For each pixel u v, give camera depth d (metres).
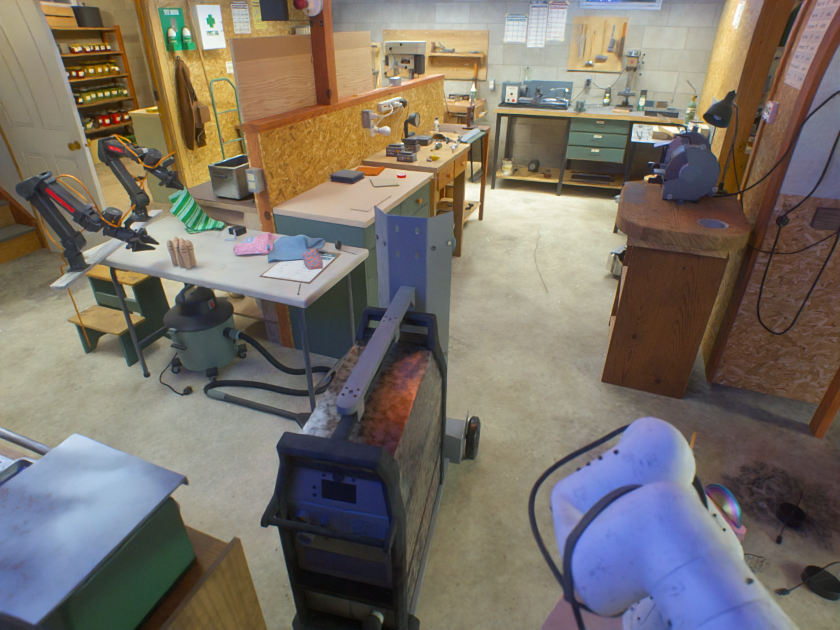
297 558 1.354
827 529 1.891
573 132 5.113
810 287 2.268
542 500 2.016
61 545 0.642
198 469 2.158
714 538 0.427
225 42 4.980
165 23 4.295
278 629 1.586
